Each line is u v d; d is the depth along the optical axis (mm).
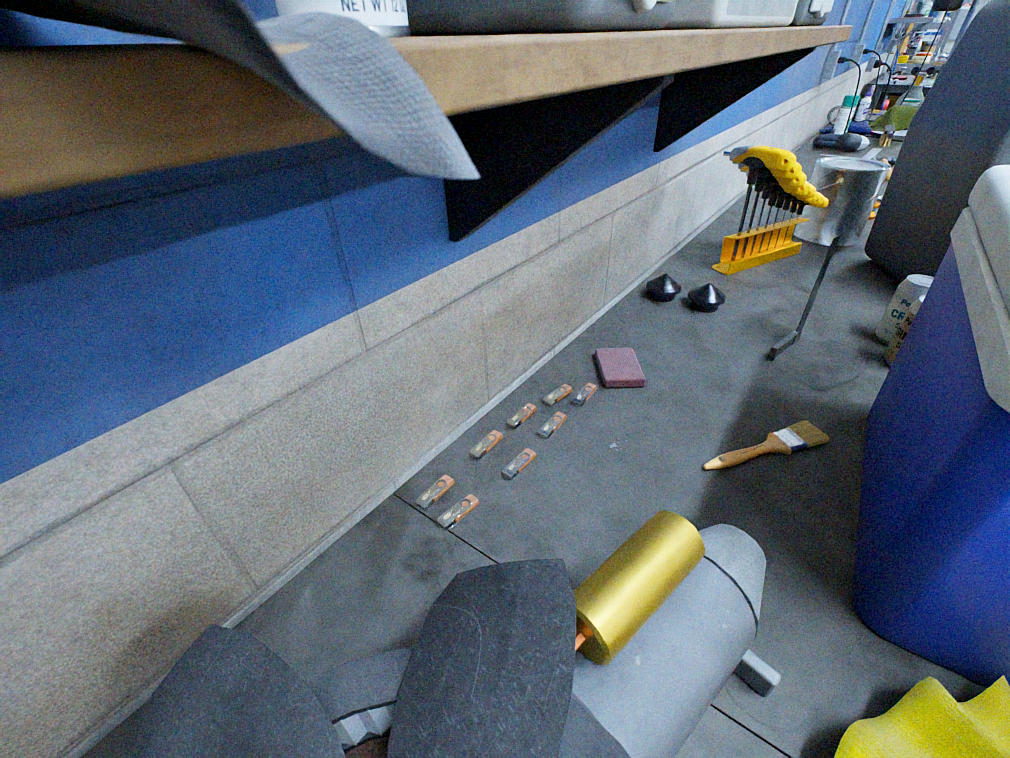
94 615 386
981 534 352
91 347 323
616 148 835
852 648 454
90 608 382
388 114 111
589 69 220
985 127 832
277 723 266
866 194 1196
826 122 2935
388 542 558
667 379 807
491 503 602
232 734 267
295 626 481
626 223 983
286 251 412
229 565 476
